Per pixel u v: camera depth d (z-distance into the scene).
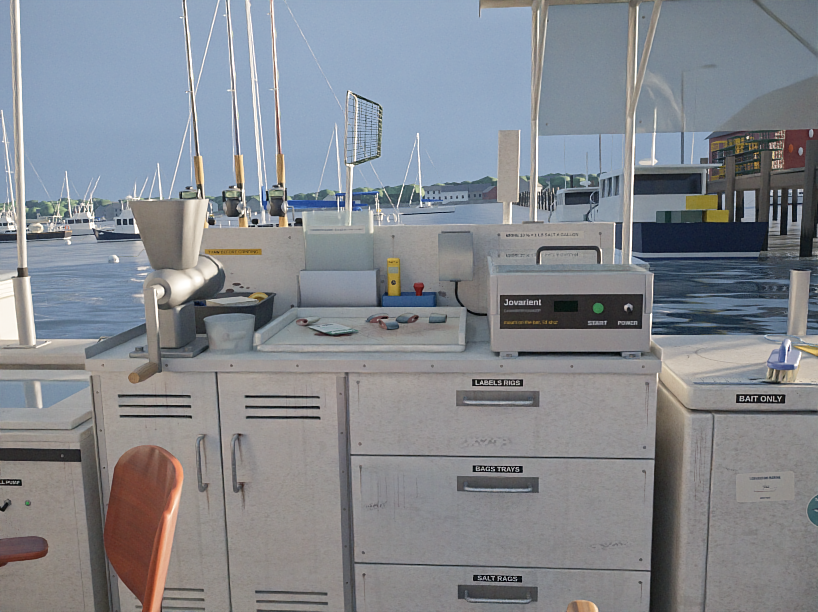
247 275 2.171
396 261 2.070
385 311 2.015
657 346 1.585
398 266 2.073
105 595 1.832
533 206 2.067
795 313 2.170
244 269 2.169
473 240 2.098
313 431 1.660
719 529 1.615
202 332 1.928
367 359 1.610
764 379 1.613
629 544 1.638
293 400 1.652
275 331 1.817
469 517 1.660
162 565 1.066
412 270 2.127
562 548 1.653
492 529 1.660
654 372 1.559
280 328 1.864
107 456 1.713
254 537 1.714
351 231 2.058
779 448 1.575
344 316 2.027
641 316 1.570
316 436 1.661
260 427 1.669
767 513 1.600
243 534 1.715
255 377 1.651
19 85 2.276
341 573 1.709
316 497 1.685
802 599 1.624
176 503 1.092
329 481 1.676
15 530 1.765
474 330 1.912
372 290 2.070
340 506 1.682
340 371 1.618
